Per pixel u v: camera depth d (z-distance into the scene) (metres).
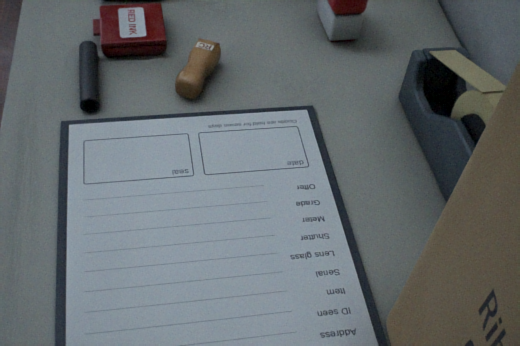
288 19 0.699
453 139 0.524
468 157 0.503
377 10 0.725
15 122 0.569
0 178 0.528
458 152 0.518
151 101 0.601
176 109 0.597
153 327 0.452
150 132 0.570
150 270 0.481
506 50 0.617
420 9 0.734
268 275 0.487
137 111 0.591
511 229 0.293
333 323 0.466
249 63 0.647
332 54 0.668
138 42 0.626
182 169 0.546
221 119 0.588
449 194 0.540
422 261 0.401
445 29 0.714
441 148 0.547
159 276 0.479
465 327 0.340
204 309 0.465
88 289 0.466
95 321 0.451
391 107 0.624
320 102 0.620
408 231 0.531
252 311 0.467
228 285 0.479
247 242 0.505
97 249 0.489
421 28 0.711
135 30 0.635
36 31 0.651
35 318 0.452
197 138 0.570
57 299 0.460
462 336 0.344
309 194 0.541
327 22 0.674
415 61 0.581
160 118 0.584
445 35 0.707
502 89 0.505
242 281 0.482
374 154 0.582
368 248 0.516
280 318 0.465
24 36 0.645
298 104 0.615
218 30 0.677
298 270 0.493
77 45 0.643
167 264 0.486
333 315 0.471
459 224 0.351
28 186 0.526
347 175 0.564
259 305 0.471
